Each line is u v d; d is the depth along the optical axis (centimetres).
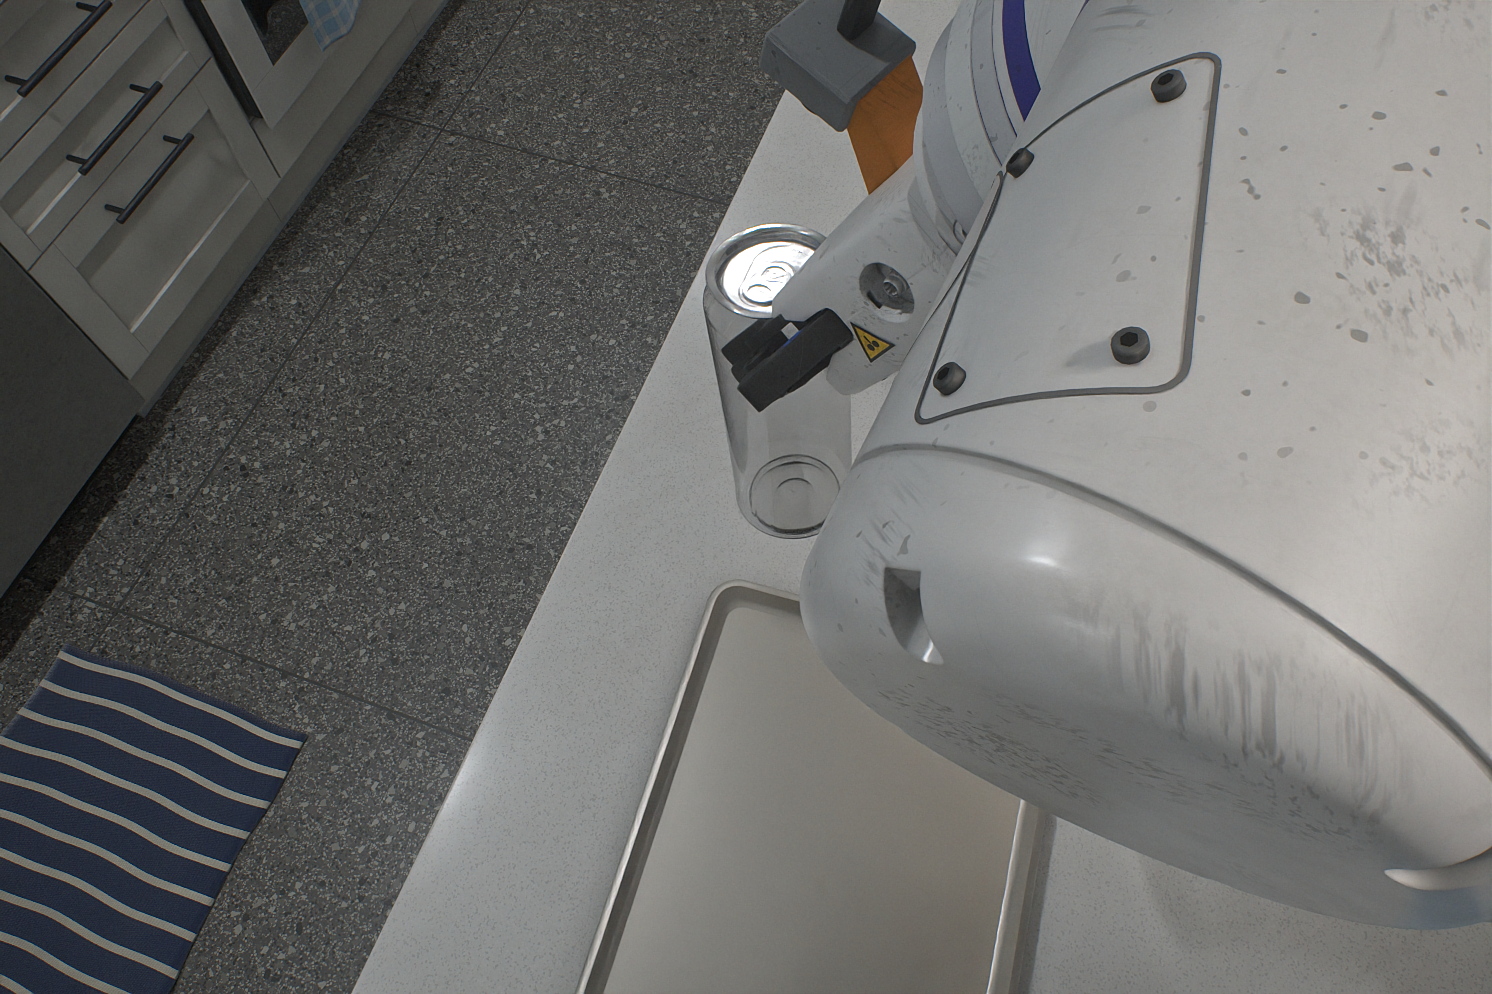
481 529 185.5
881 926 70.0
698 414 89.0
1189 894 70.9
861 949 69.3
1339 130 12.4
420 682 172.6
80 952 153.3
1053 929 69.9
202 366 202.3
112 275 173.1
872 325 34.1
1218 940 69.5
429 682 172.6
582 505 187.6
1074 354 12.3
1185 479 11.0
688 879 71.4
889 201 31.3
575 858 72.3
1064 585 11.0
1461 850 10.7
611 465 86.7
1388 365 11.2
